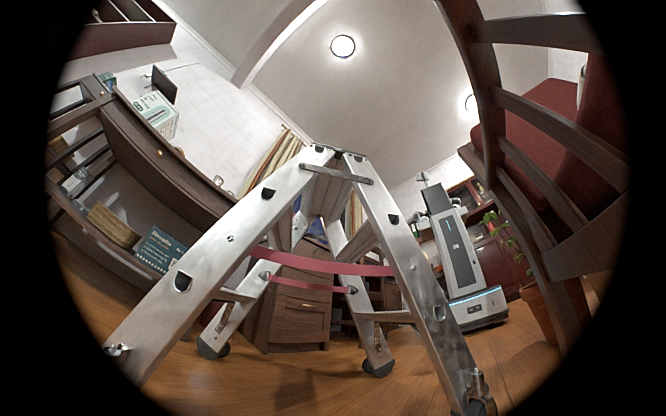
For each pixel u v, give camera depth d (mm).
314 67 1921
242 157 1504
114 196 367
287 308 589
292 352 456
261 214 287
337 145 2806
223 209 645
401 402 113
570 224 72
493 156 290
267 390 142
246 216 272
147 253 312
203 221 673
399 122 2417
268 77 2004
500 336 245
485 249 1192
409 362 330
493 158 294
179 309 104
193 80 1204
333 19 1436
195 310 117
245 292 407
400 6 1214
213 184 628
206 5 1026
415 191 3038
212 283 159
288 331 504
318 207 731
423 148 2701
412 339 669
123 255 193
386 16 1346
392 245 311
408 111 2269
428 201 1342
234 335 457
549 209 179
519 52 1078
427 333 166
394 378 230
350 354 505
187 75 1136
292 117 2475
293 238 643
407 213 2857
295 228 676
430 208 1281
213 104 1391
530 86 1356
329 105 2319
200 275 159
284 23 1288
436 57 1615
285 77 2018
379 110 2316
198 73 1287
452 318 185
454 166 2645
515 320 299
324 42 1668
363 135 2639
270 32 1353
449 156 2754
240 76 1727
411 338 700
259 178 1538
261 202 307
